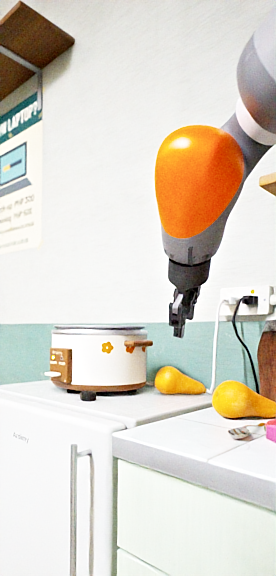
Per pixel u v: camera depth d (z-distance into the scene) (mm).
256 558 441
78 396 892
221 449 510
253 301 926
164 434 577
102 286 1343
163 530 530
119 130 1263
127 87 1234
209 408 773
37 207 1586
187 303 745
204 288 1068
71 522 638
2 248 1787
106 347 876
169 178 574
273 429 545
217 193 568
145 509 551
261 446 526
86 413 756
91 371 882
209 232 620
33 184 1598
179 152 549
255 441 549
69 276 1465
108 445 633
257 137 561
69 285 1467
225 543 466
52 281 1539
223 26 1006
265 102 449
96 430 649
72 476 632
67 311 1481
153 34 1158
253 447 521
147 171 1190
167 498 523
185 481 502
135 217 1229
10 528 854
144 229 1205
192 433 585
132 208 1236
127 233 1254
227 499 462
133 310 1248
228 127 611
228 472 449
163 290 1163
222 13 1007
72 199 1436
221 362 1041
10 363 1784
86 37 1353
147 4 1169
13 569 851
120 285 1284
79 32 1376
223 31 1007
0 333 1835
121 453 565
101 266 1343
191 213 592
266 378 782
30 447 788
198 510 490
